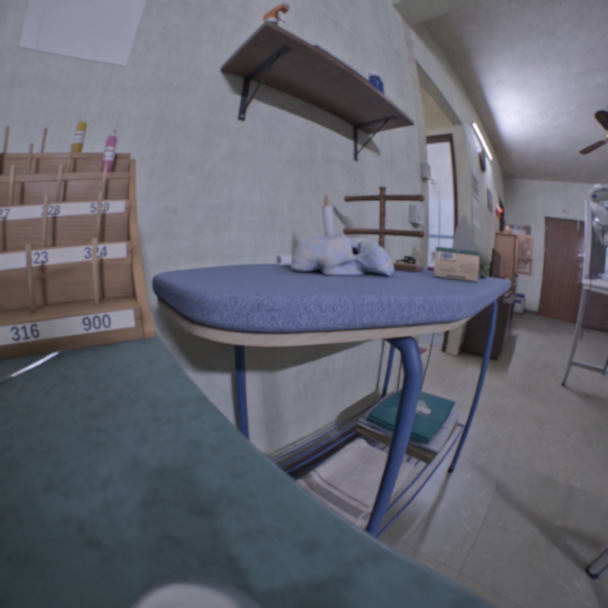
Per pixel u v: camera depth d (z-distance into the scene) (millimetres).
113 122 333
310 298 190
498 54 1184
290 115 609
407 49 987
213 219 542
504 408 1247
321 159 715
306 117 646
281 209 658
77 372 85
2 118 186
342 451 712
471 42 1169
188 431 67
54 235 143
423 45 1135
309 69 459
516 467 761
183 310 211
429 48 1207
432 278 427
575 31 691
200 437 65
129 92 330
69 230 152
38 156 157
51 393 65
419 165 1145
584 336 2566
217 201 539
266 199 622
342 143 760
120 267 158
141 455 52
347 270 416
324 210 539
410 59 1016
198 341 568
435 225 3763
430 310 221
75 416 58
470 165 1897
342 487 580
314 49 382
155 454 54
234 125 515
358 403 1076
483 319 2083
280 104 580
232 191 557
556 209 3417
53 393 65
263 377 711
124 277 162
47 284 119
